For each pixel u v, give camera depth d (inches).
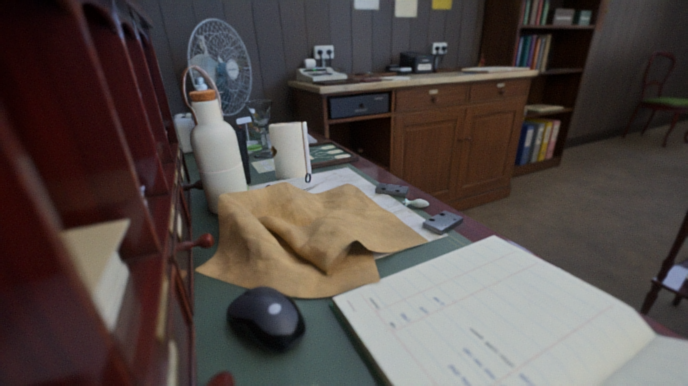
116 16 13.11
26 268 4.66
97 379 5.81
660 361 10.76
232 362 11.99
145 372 7.06
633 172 106.97
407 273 15.54
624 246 67.95
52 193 9.45
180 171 21.60
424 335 11.98
